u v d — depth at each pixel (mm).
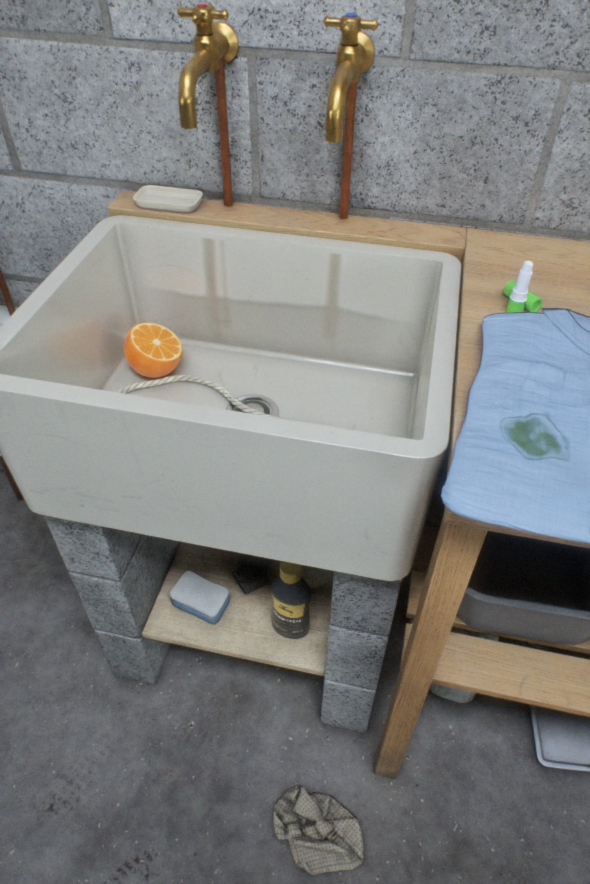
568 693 998
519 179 980
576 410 692
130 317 1172
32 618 1521
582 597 1115
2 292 1258
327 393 1110
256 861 1177
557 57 860
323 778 1279
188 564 1370
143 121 1044
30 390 762
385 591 949
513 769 1294
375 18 874
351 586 959
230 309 1138
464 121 940
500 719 1364
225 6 902
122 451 797
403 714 1057
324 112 973
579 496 603
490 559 1169
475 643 1056
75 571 1116
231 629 1264
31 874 1160
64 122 1074
